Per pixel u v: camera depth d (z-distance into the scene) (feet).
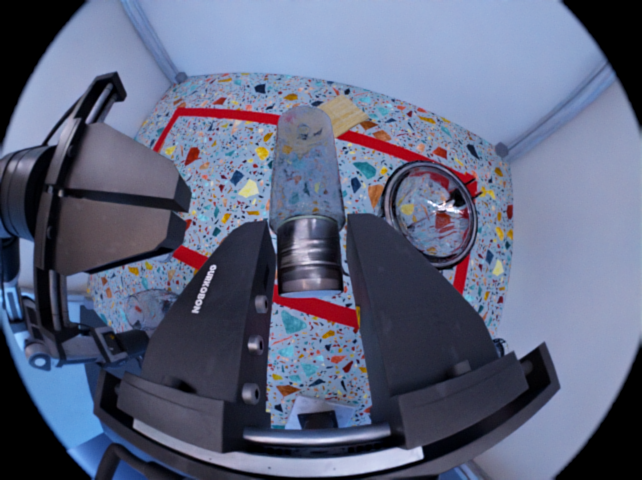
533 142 1.209
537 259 1.132
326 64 1.581
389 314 0.173
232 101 1.746
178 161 1.622
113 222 0.168
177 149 1.648
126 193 0.178
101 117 0.181
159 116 1.750
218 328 0.165
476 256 1.494
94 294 1.356
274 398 1.283
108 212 0.165
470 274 1.467
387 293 0.191
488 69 0.938
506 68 0.810
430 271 0.208
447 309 0.170
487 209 1.572
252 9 0.966
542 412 0.416
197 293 0.195
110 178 0.166
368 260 0.225
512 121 1.265
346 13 0.962
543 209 1.132
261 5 0.928
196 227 1.512
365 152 1.636
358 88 1.780
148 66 1.303
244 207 1.543
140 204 0.231
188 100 1.777
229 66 1.734
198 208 1.540
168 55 1.411
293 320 1.404
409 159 1.633
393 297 0.186
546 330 0.801
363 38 1.183
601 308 0.323
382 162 1.622
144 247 0.185
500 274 1.466
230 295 0.194
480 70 0.997
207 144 1.650
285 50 1.473
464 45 0.858
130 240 0.178
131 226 0.179
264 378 0.189
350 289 1.447
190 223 1.517
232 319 0.173
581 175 0.637
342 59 1.477
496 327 1.378
